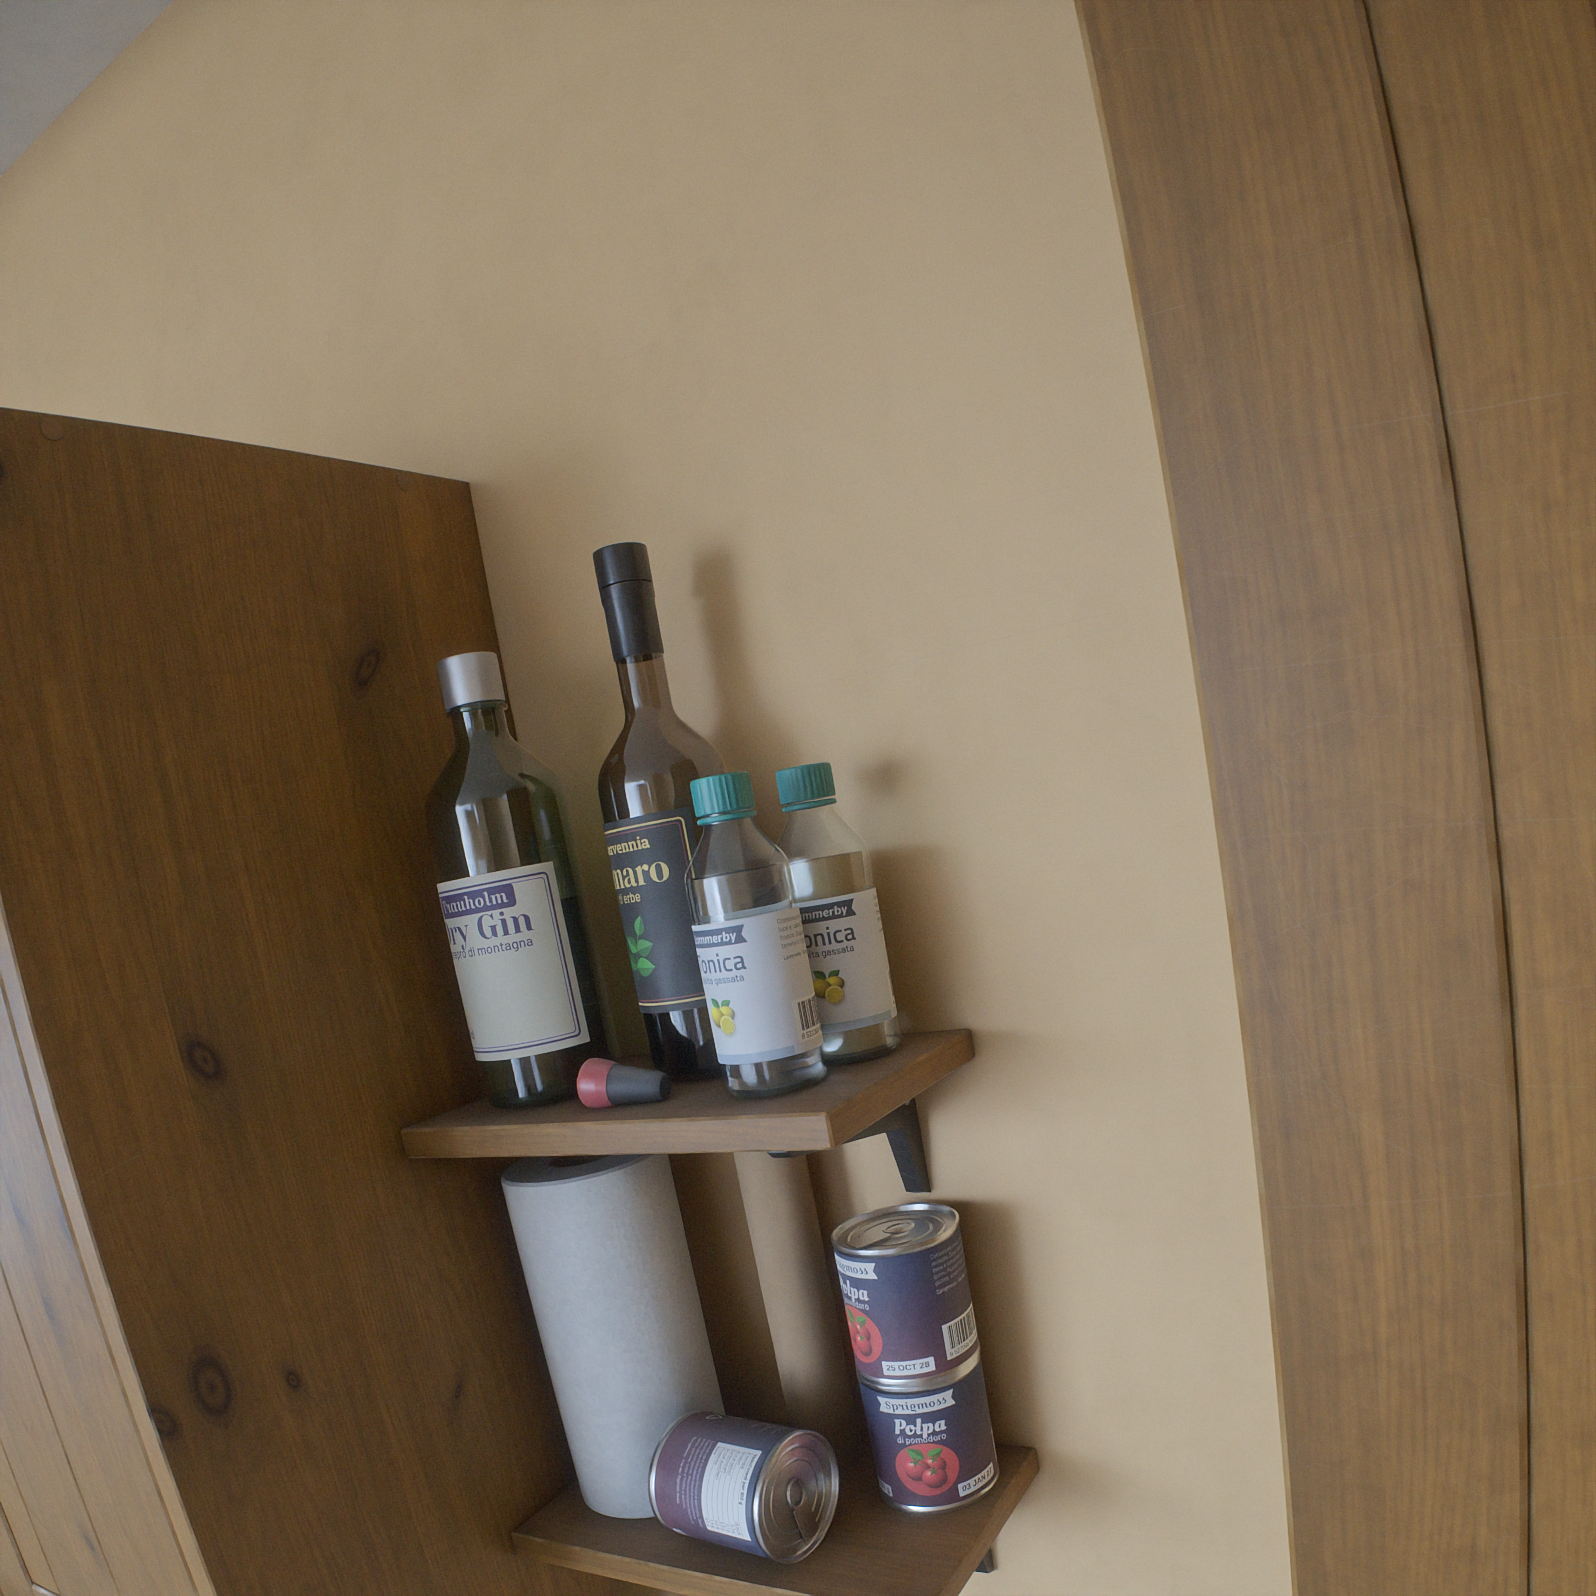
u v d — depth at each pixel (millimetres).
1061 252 555
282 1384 603
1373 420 238
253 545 613
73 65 820
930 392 604
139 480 553
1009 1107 686
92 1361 554
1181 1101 637
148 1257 544
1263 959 278
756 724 702
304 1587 601
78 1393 572
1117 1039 646
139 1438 551
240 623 605
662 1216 719
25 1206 549
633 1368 708
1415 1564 295
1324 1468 301
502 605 768
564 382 705
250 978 605
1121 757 608
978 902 664
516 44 661
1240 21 226
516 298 706
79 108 859
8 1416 637
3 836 493
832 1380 739
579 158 661
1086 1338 699
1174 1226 656
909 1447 673
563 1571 772
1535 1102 258
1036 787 633
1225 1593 697
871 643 656
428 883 715
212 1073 582
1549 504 228
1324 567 250
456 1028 729
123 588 546
